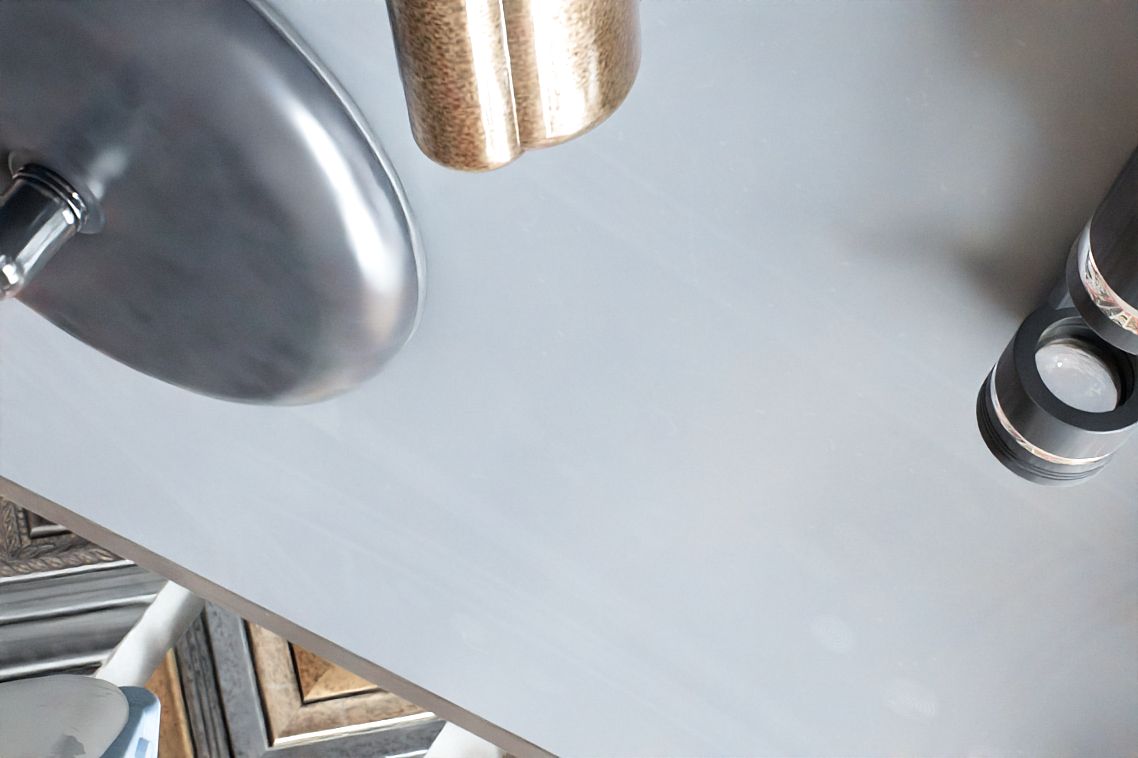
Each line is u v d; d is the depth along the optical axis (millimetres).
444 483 611
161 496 712
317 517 667
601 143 461
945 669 556
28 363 683
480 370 555
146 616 1885
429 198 508
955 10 385
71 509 757
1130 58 374
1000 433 423
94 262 553
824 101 418
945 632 543
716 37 420
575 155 469
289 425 629
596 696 668
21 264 519
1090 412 411
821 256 454
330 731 1870
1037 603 513
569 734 699
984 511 495
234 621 1887
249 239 511
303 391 560
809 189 440
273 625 748
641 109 446
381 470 623
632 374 523
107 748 158
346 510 654
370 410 599
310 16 477
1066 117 391
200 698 1852
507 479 591
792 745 629
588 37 345
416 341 559
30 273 522
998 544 503
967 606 529
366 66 481
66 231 528
